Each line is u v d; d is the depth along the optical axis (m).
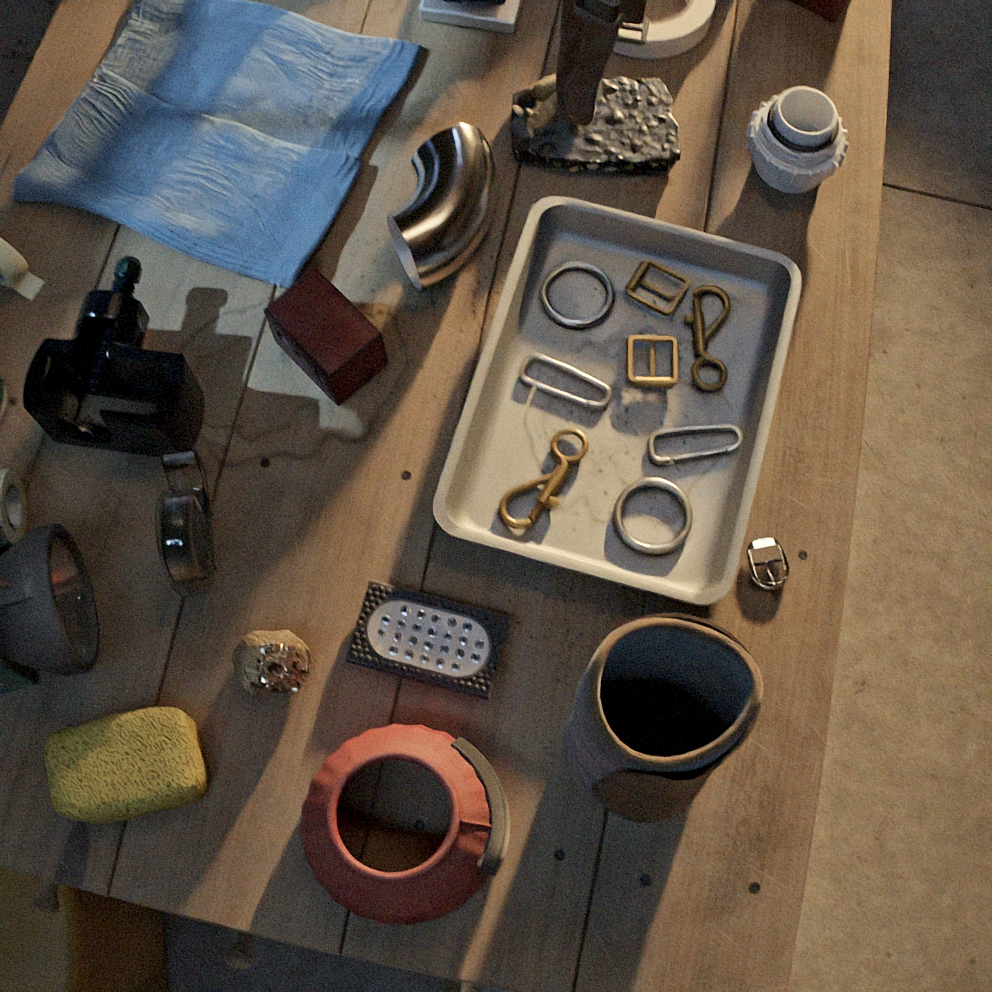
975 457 1.738
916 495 1.719
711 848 0.792
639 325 0.915
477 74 1.000
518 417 0.891
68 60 1.015
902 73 1.974
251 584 0.855
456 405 0.899
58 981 1.132
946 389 1.775
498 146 0.975
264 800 0.805
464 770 0.750
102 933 1.267
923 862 1.547
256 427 0.894
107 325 0.867
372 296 0.930
